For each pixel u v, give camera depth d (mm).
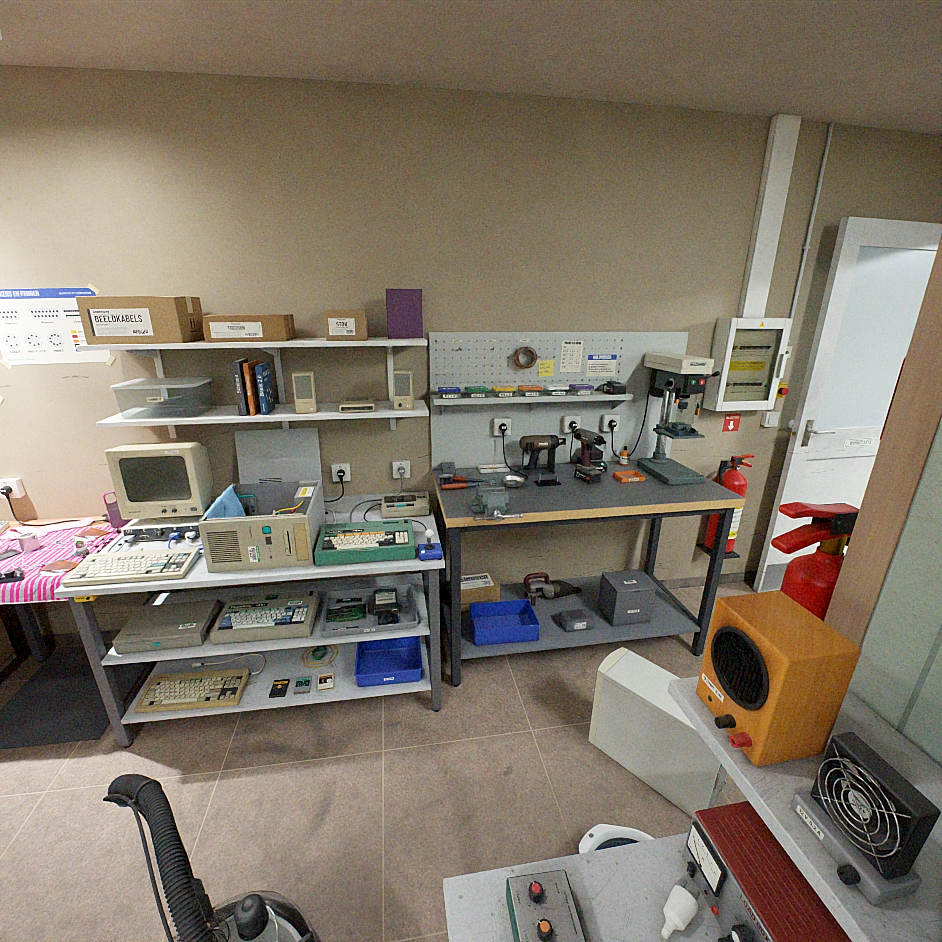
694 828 667
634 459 2471
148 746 1783
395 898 1321
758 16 1330
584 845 1357
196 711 1766
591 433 2086
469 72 1687
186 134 1727
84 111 1654
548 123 1908
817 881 404
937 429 496
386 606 1901
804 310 2367
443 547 2401
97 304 1637
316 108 1766
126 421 1773
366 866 1400
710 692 570
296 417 1866
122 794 741
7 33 1390
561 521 1891
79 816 1523
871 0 1239
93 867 1380
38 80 1603
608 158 1987
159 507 1816
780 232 2213
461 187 1936
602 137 1956
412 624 1803
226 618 1768
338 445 2216
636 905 658
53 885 1331
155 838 628
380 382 2150
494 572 2593
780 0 1255
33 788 1610
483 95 1839
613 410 2358
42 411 1961
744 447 2584
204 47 1506
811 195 2177
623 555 2695
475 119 1862
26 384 1917
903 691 542
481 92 1834
